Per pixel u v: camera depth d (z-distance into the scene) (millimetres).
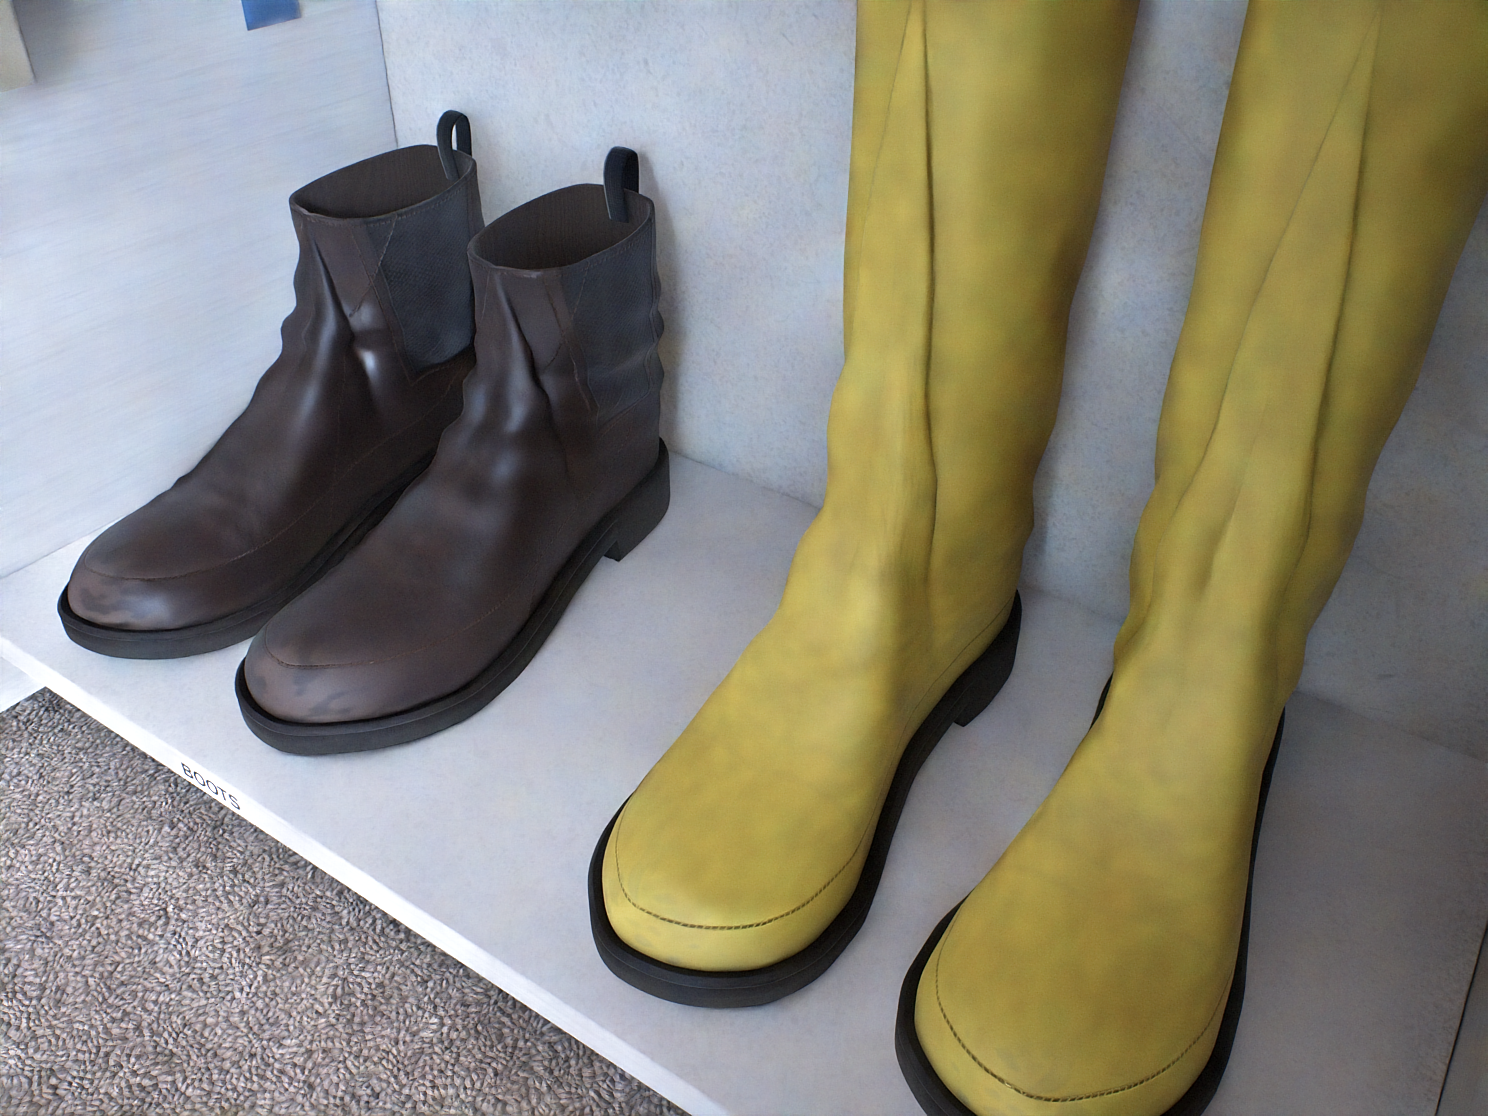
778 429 767
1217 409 446
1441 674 604
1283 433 427
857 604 527
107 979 596
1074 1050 426
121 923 622
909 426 495
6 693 737
